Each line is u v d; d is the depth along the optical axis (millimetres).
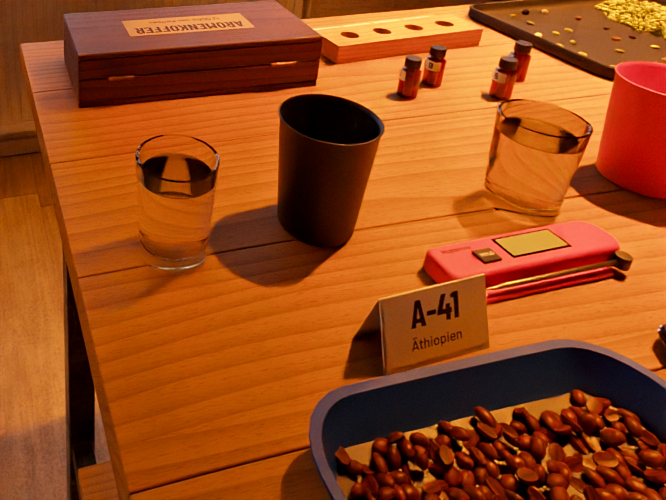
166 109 708
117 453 360
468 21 978
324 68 814
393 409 362
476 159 627
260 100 731
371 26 883
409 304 403
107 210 543
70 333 996
